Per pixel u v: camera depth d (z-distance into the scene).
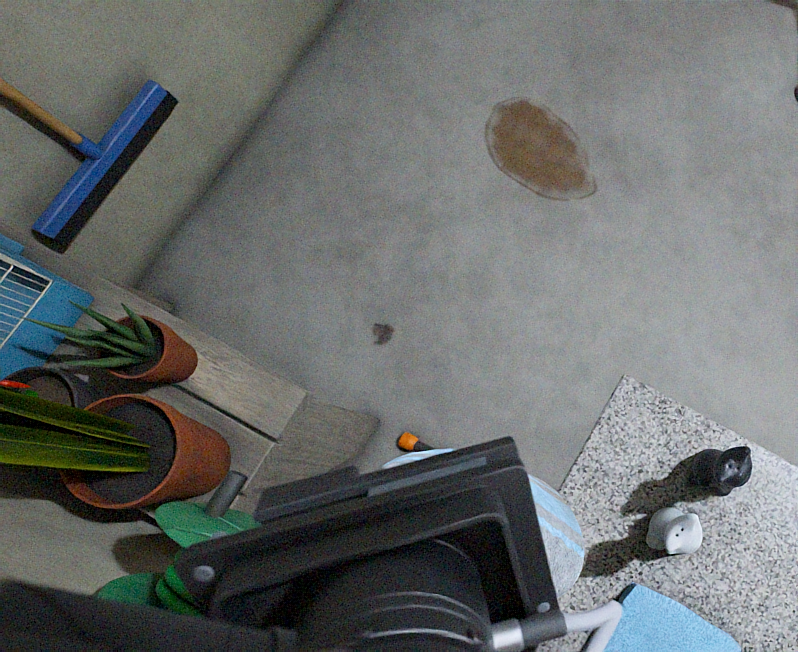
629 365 1.494
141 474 0.842
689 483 0.581
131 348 0.869
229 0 1.341
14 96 1.045
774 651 0.571
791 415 1.494
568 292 1.516
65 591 0.106
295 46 1.546
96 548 0.832
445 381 1.464
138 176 1.344
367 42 1.598
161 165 1.379
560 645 0.562
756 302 1.537
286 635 0.121
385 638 0.145
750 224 1.570
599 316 1.510
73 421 0.771
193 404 0.986
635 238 1.548
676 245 1.550
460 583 0.176
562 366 1.485
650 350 1.502
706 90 1.626
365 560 0.170
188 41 1.304
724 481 0.490
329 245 1.504
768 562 0.584
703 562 0.581
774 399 1.499
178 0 1.249
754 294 1.540
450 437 1.444
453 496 0.191
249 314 1.466
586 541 0.578
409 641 0.143
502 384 1.470
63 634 0.095
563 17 1.640
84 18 1.123
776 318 1.533
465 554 0.196
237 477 0.755
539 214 1.545
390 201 1.530
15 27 1.043
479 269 1.514
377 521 0.183
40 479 0.953
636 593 0.553
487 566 0.209
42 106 1.128
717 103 1.622
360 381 1.454
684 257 1.546
